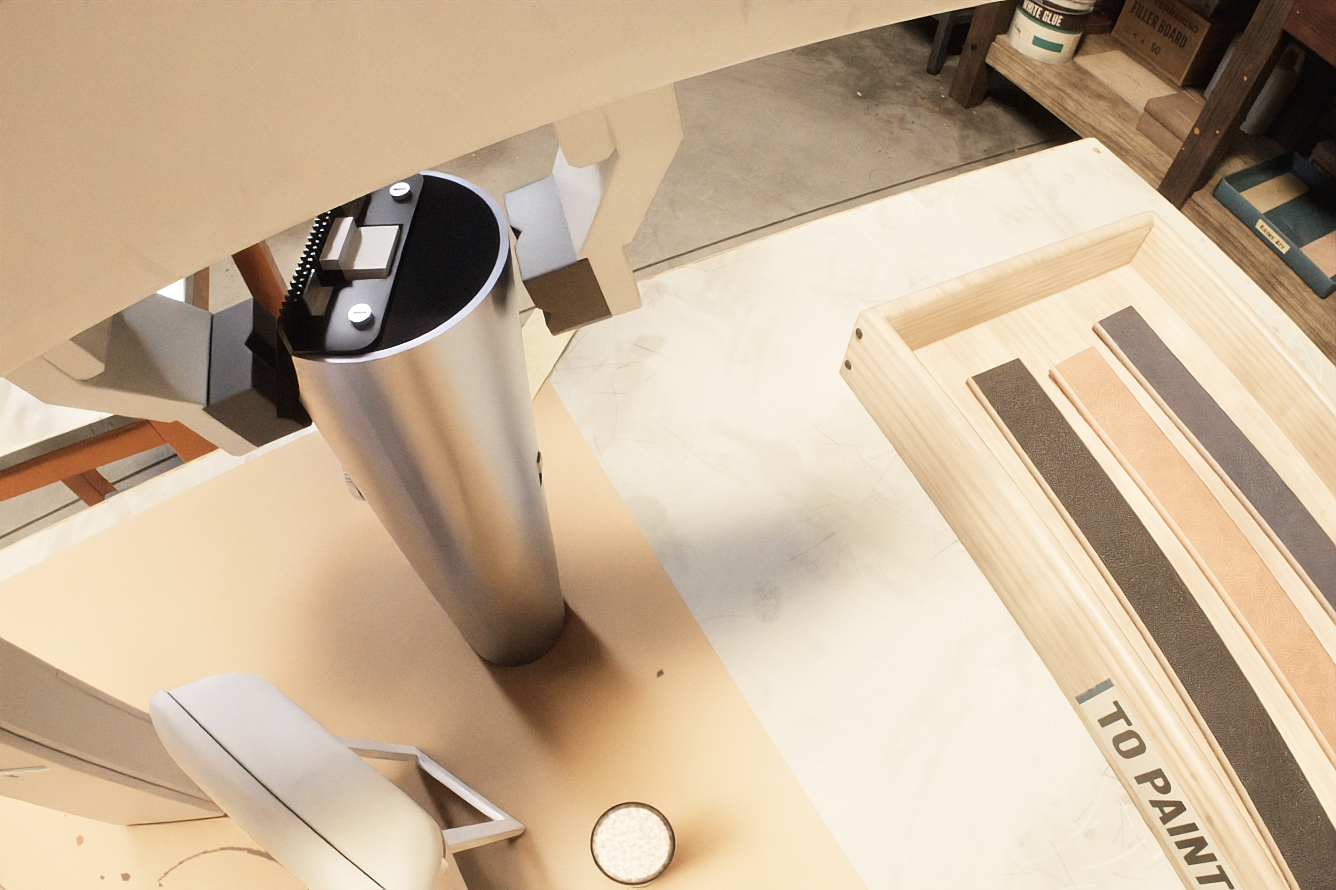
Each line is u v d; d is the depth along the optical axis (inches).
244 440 4.44
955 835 7.65
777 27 2.60
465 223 4.16
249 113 2.24
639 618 8.93
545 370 10.82
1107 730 7.89
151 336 3.90
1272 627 8.55
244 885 6.94
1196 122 51.81
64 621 8.34
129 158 2.19
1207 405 10.55
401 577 9.05
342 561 9.12
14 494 17.37
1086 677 8.04
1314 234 53.98
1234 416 10.64
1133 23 67.79
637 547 9.43
